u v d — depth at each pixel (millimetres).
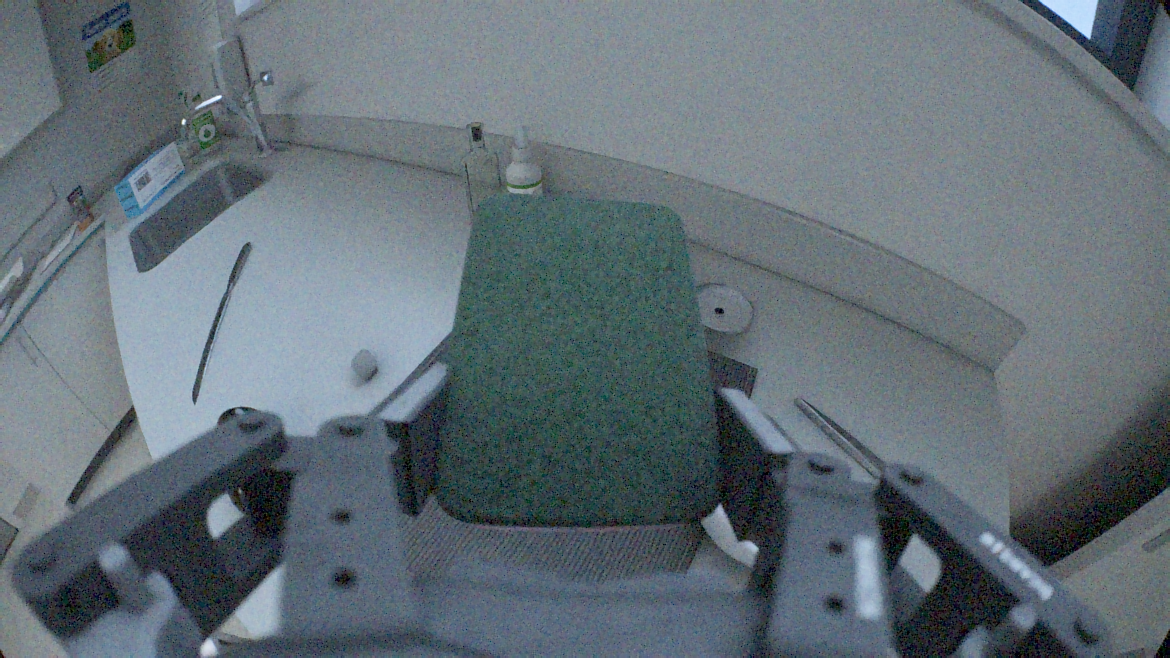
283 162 752
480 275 108
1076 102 133
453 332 99
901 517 50
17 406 441
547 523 79
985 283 319
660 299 109
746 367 362
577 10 382
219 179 831
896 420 318
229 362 358
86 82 617
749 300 392
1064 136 165
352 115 685
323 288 441
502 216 119
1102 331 210
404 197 587
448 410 89
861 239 386
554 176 541
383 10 485
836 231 394
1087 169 158
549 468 85
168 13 808
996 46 173
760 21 304
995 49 176
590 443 88
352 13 511
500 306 104
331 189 626
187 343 374
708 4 317
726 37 333
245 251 493
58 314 666
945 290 346
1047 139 184
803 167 381
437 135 594
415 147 636
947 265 342
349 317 408
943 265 345
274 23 602
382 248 494
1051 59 132
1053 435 322
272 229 545
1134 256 138
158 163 717
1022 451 376
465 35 466
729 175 434
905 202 336
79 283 757
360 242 506
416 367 359
